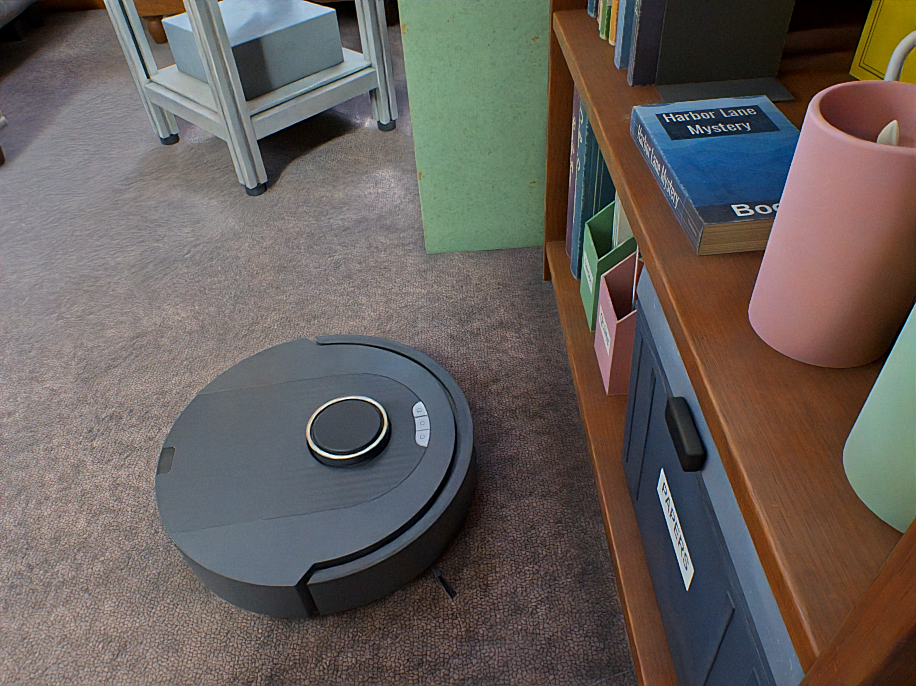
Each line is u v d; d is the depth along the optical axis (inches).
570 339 34.34
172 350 40.01
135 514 31.81
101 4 89.67
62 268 46.84
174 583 29.13
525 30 36.00
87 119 64.66
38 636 27.78
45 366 39.66
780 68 25.72
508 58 36.95
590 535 29.61
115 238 49.21
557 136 36.13
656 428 21.93
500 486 31.73
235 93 47.30
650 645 23.15
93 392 37.86
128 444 34.95
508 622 27.04
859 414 13.55
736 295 16.39
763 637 14.12
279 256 46.33
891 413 11.01
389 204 50.34
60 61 76.60
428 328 40.07
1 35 82.01
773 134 20.10
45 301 44.22
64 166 57.90
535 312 40.54
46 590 29.26
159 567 29.73
